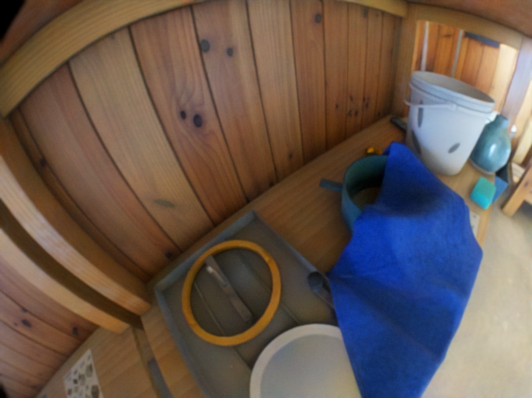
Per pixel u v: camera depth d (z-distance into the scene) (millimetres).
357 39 500
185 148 338
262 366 260
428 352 251
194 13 202
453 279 334
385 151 506
